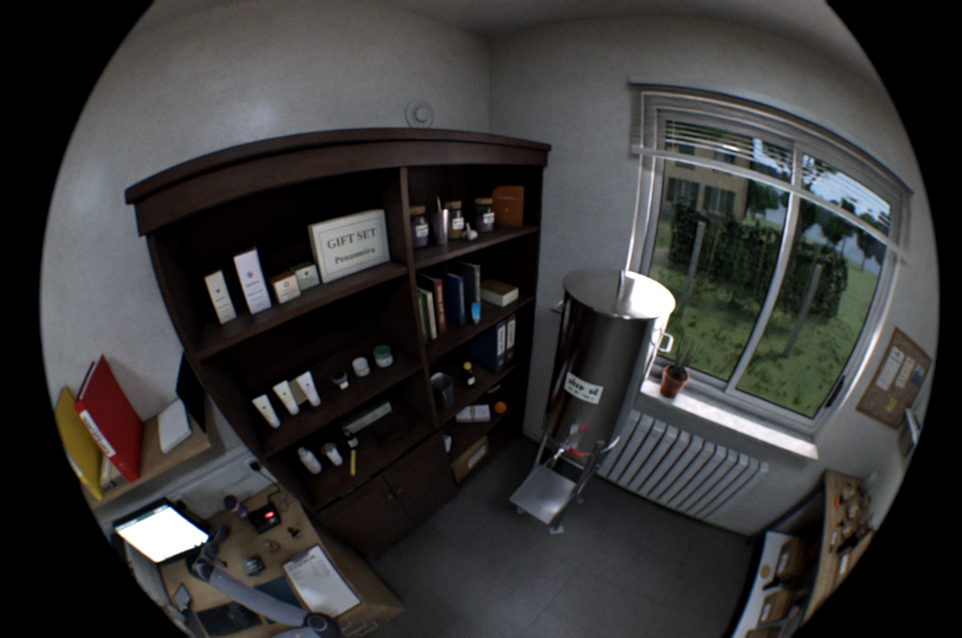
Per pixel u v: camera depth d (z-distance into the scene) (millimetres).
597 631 652
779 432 730
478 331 1216
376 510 975
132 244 304
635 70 758
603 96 902
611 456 1417
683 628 455
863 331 367
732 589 534
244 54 375
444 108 1075
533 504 1044
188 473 503
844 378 464
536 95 1089
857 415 346
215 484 590
